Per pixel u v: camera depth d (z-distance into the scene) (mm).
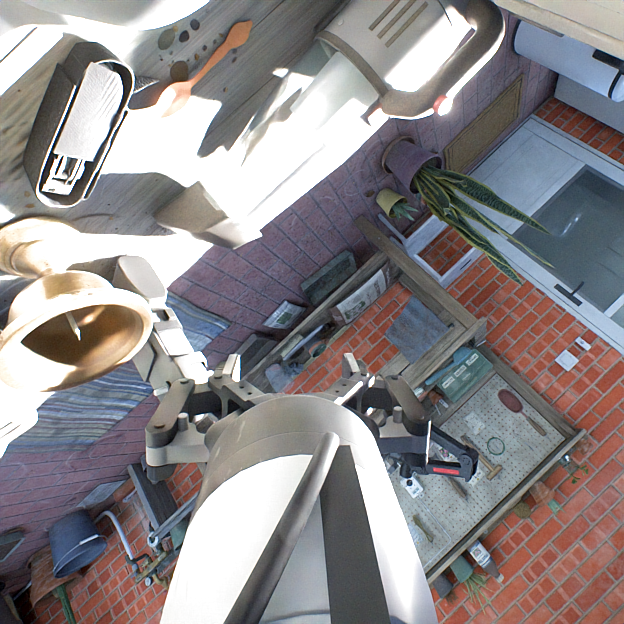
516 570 1986
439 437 1851
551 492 1949
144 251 450
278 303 2354
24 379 296
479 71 2084
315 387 2603
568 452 2079
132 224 417
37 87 290
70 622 2323
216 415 237
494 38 350
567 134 2706
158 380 389
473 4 362
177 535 2308
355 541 97
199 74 350
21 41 189
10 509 2004
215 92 380
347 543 96
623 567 1876
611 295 2297
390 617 87
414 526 2143
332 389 223
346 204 2120
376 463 147
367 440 160
